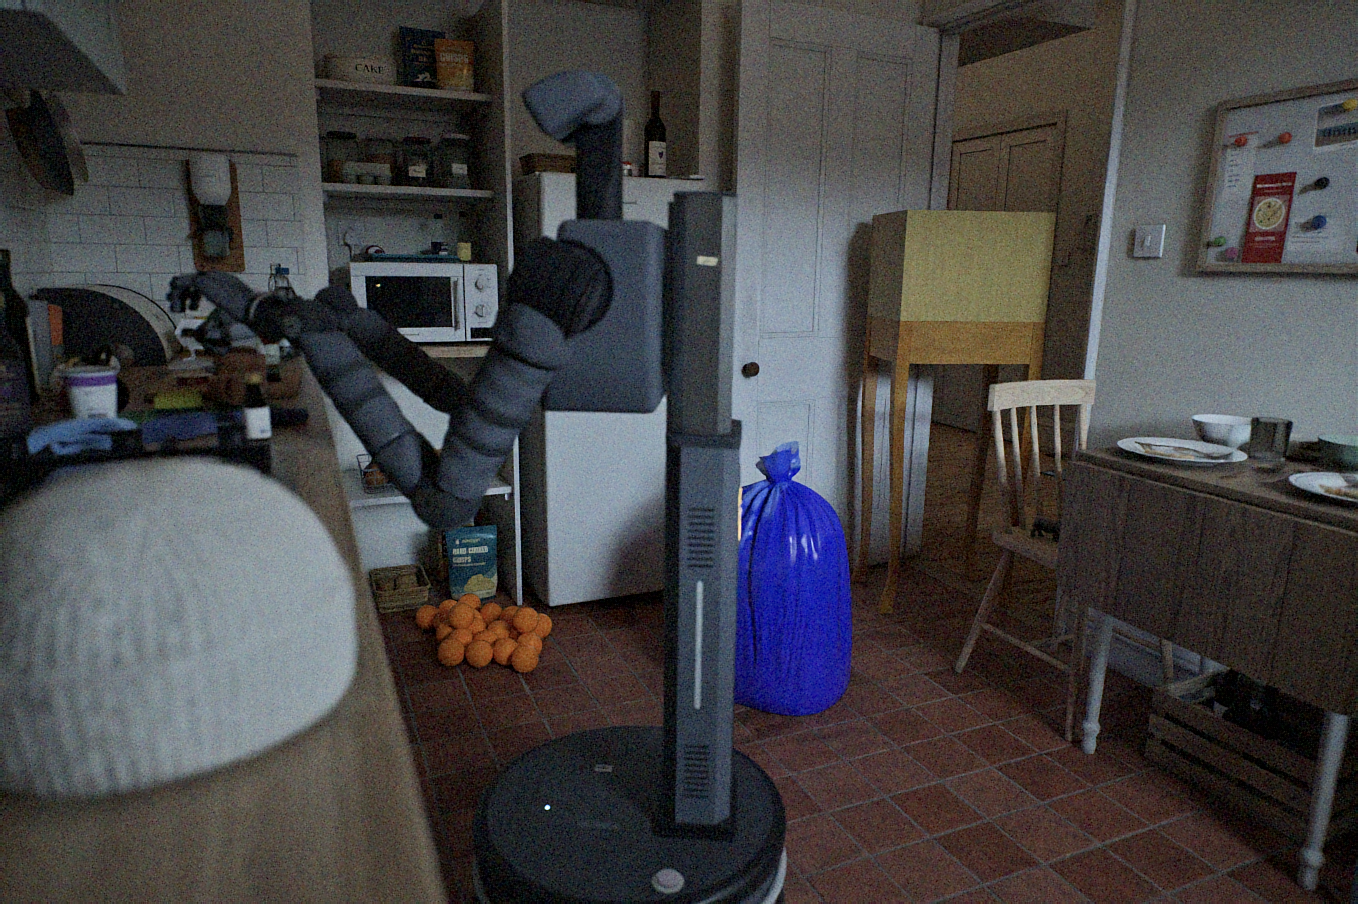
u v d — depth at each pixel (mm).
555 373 1211
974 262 2767
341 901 353
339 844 388
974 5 2924
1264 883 1700
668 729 1393
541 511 2885
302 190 2498
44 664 402
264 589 451
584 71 1190
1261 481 1780
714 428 1285
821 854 1766
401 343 1500
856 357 3230
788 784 2002
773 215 2969
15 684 400
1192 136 2278
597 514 2890
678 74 3063
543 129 1197
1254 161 2126
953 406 6566
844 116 3006
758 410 3084
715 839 1399
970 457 5528
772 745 2166
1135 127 2428
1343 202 1954
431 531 3328
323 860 377
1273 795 1845
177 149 2350
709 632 1337
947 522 4098
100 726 408
